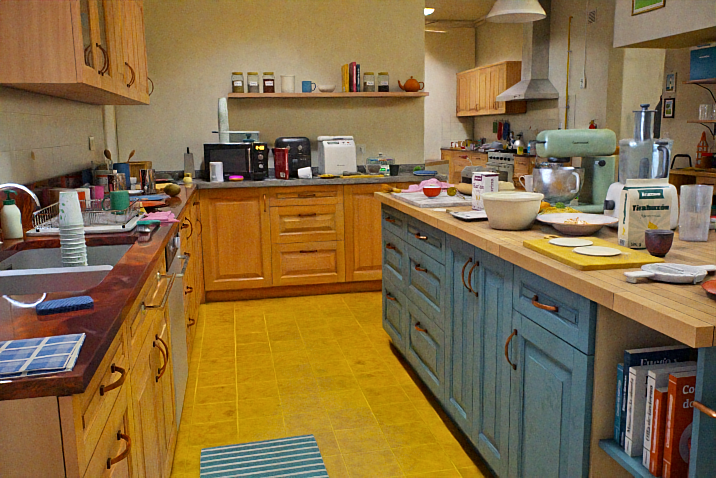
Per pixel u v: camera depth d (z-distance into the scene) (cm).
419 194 326.4
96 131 405.3
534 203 217.5
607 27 719.5
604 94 731.7
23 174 259.0
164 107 489.0
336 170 481.2
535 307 177.6
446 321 254.3
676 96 614.4
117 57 309.6
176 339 253.5
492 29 1028.6
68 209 206.3
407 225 304.8
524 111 924.7
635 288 140.0
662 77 997.3
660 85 1002.8
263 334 391.2
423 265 281.8
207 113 496.1
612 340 151.7
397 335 335.0
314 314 431.8
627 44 571.6
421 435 259.4
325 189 466.3
